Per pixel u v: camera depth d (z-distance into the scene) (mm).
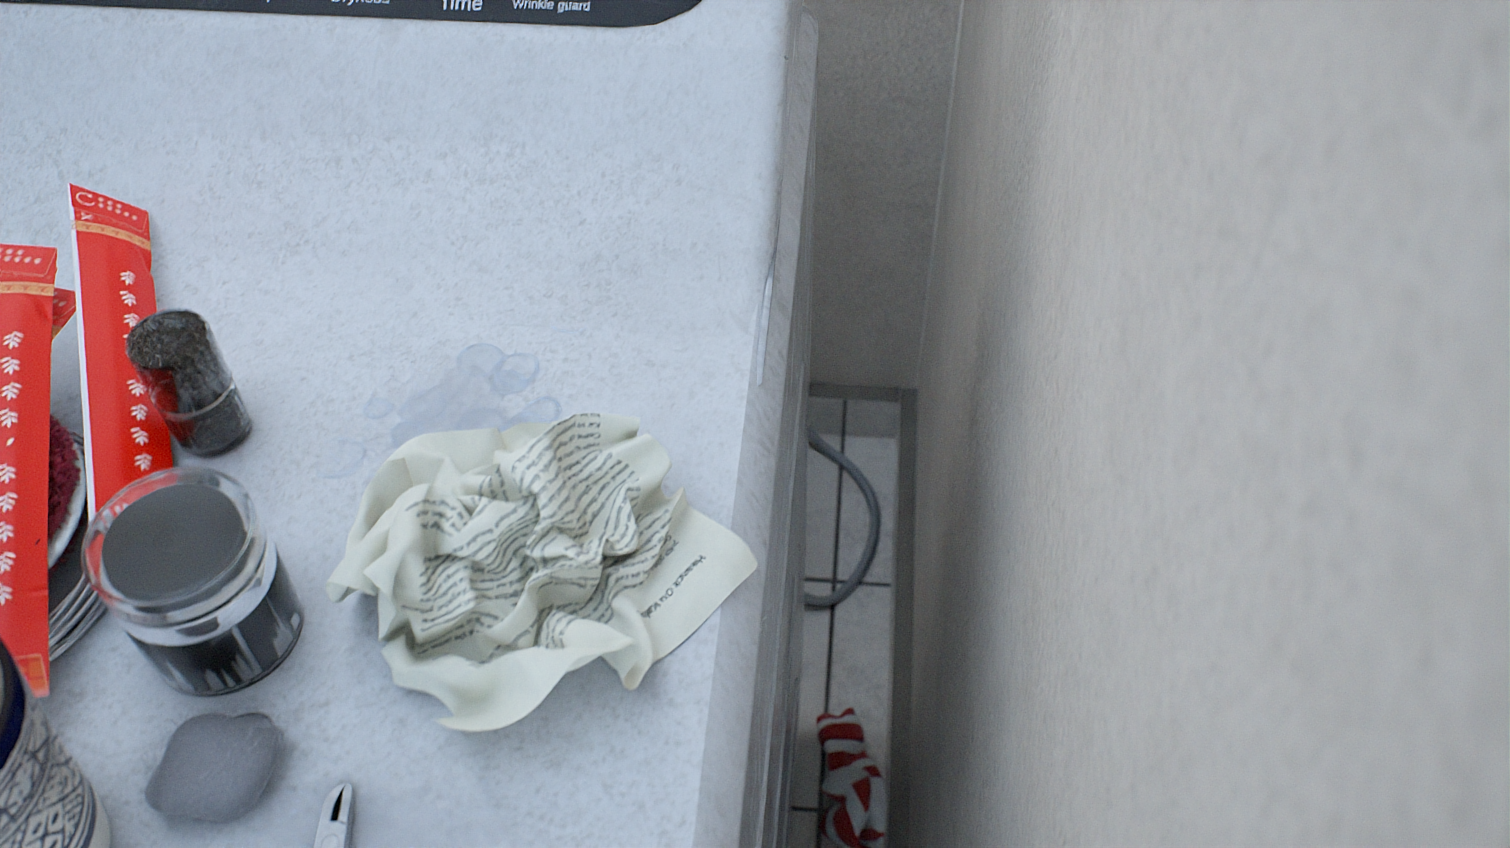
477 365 642
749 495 599
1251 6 326
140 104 701
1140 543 411
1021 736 639
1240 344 318
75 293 631
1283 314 288
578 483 566
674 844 494
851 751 1543
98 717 529
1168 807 359
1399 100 232
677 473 600
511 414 623
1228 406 325
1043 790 566
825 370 1787
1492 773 186
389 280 675
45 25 701
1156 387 402
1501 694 184
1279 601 279
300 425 621
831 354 1762
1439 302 211
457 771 513
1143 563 406
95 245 646
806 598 1662
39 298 607
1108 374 478
